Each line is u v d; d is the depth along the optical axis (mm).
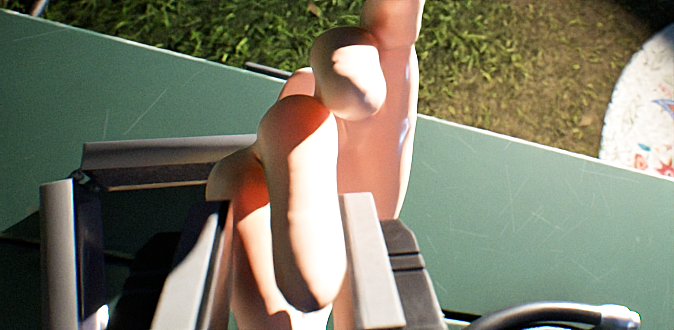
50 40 333
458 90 1036
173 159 271
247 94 357
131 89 337
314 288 77
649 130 1127
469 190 378
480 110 1034
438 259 354
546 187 397
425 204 365
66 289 238
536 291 366
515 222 380
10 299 281
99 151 262
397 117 151
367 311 77
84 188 276
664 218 417
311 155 103
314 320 158
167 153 271
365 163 152
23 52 326
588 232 394
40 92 321
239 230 113
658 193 424
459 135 392
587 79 1137
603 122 1109
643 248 402
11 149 306
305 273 79
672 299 394
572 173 408
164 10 909
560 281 373
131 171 281
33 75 323
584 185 407
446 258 356
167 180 315
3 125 309
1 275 283
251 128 349
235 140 283
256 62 938
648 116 1140
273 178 100
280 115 115
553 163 406
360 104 90
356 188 153
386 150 151
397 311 77
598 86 1139
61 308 235
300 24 989
